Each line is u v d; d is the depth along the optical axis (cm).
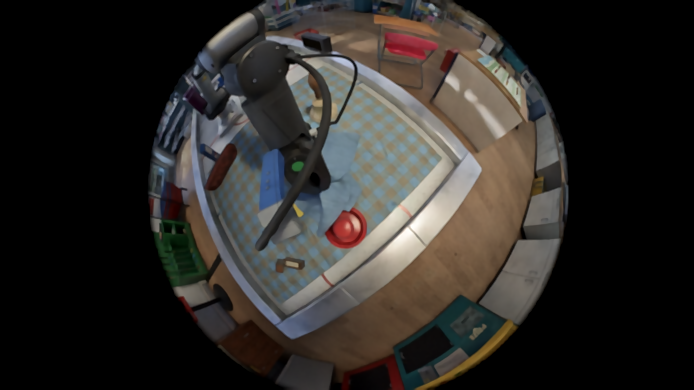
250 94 10.7
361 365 84.7
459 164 36.7
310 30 145.5
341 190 37.3
